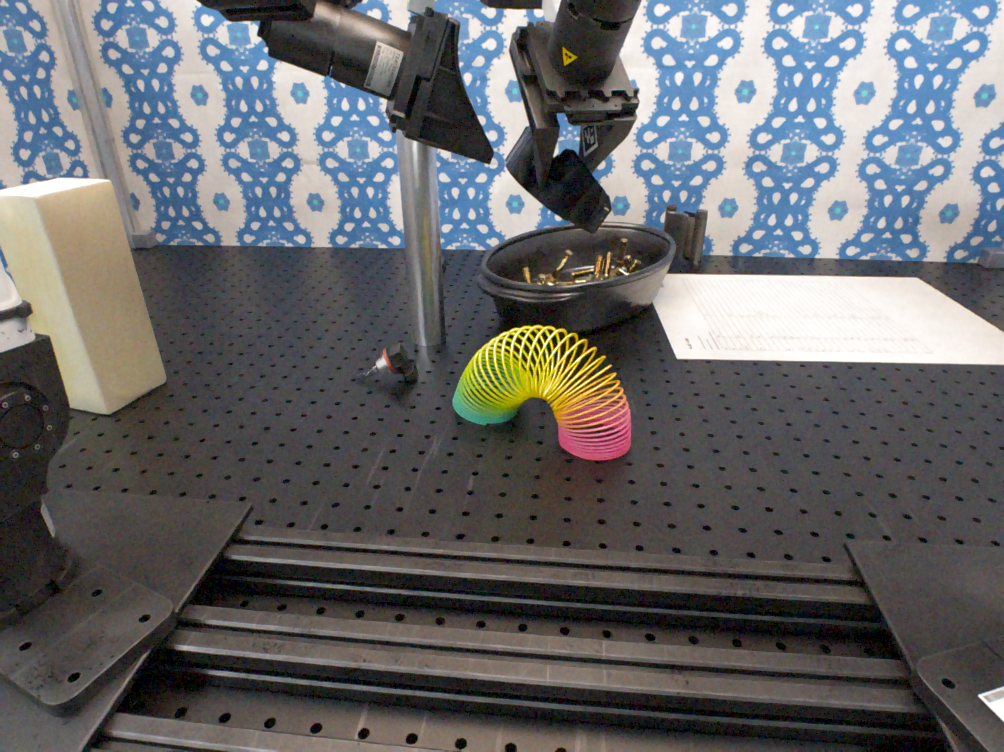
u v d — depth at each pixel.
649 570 0.378
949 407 0.596
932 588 0.348
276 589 0.396
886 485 0.490
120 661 0.303
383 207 1.063
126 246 0.589
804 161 0.958
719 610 0.368
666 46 0.904
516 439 0.555
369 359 0.706
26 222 0.515
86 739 0.275
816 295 0.868
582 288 0.696
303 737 0.283
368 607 0.389
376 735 0.315
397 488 0.495
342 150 1.025
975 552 0.373
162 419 0.591
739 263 1.000
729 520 0.457
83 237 0.545
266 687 0.334
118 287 0.587
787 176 0.971
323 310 0.836
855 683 0.309
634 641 0.364
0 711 0.286
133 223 1.114
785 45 0.887
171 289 0.919
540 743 0.311
